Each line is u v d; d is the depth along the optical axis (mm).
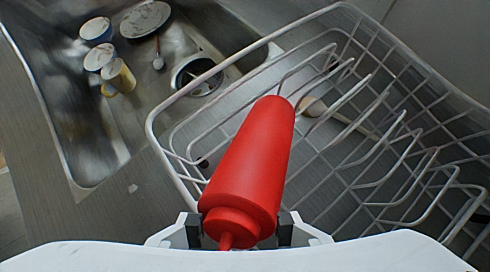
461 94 184
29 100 331
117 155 475
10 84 344
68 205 263
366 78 214
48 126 311
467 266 68
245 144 159
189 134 300
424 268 66
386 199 262
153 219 259
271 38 208
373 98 317
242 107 286
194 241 115
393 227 248
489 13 188
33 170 283
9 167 285
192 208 151
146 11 672
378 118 305
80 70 559
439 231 242
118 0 629
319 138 295
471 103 181
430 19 220
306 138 274
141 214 261
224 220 113
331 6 228
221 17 437
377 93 292
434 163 277
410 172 256
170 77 565
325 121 304
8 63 362
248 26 377
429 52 243
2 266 65
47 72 398
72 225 253
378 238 86
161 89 551
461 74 228
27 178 278
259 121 188
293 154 288
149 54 600
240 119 307
